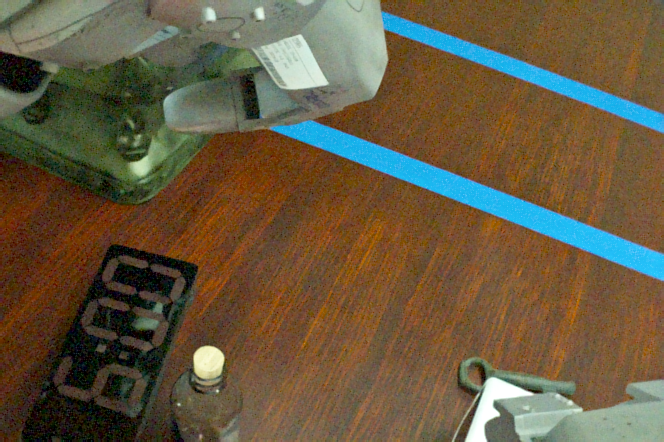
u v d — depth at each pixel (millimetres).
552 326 615
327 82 297
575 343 607
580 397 574
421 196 690
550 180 728
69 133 630
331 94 310
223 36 241
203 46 546
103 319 535
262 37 250
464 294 624
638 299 646
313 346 572
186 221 634
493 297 626
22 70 269
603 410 284
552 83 831
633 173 752
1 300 560
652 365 602
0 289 566
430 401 555
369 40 301
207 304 584
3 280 572
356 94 316
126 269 566
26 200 625
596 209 711
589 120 798
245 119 370
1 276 574
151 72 519
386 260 636
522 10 922
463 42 858
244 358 558
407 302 611
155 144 636
